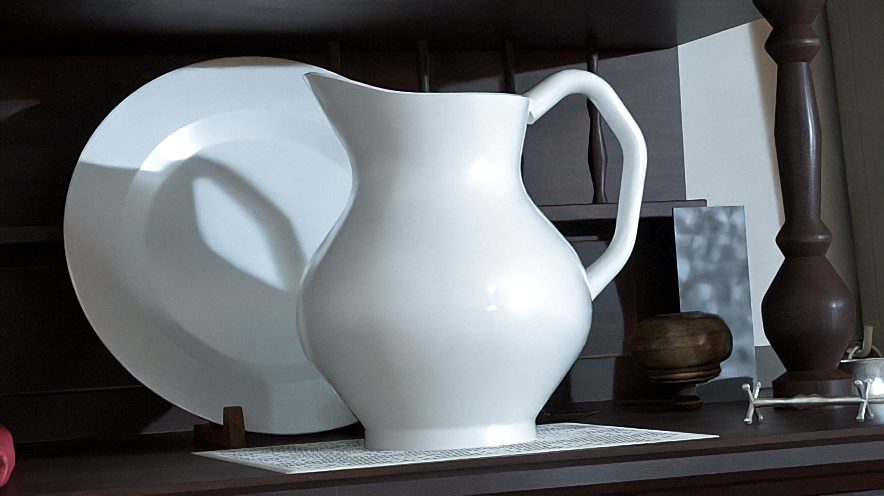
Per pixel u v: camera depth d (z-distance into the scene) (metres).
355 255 1.326
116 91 1.712
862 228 1.953
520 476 1.245
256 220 1.599
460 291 1.296
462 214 1.327
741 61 1.949
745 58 1.950
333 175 1.636
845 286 1.570
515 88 1.829
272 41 1.679
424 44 1.721
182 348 1.524
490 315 1.298
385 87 1.790
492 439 1.341
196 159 1.607
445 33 1.688
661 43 1.836
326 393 1.537
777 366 1.947
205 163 1.608
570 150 1.844
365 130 1.354
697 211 1.718
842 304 1.555
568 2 1.547
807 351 1.557
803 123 1.570
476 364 1.306
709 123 1.935
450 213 1.327
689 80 1.930
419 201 1.335
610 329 1.843
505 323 1.302
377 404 1.340
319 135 1.640
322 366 1.354
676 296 1.841
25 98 1.687
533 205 1.378
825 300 1.549
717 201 1.934
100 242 1.537
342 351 1.324
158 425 1.712
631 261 1.852
